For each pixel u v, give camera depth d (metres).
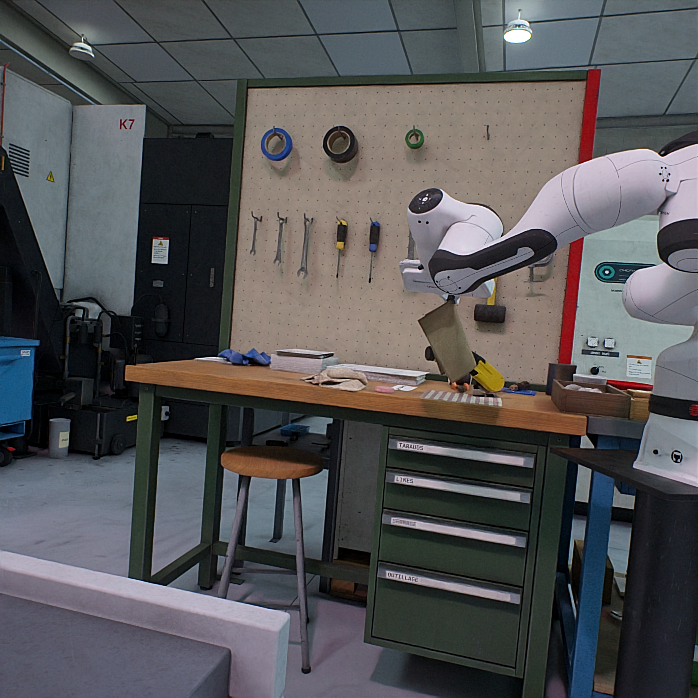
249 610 0.523
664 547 1.136
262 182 2.255
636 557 1.180
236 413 4.554
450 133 2.067
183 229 4.590
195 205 4.557
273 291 2.258
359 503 2.246
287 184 2.229
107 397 4.593
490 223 1.130
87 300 4.837
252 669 0.505
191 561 2.104
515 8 7.052
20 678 0.445
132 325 4.576
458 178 2.065
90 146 4.781
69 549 2.520
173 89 10.142
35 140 4.478
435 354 1.397
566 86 1.965
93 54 9.202
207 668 0.476
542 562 1.502
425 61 8.398
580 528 3.347
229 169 4.473
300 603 1.797
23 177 4.404
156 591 0.544
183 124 11.650
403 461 1.590
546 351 2.009
